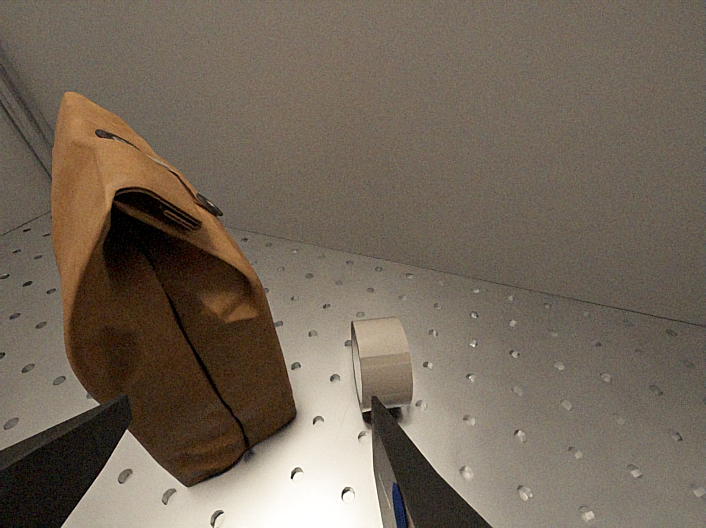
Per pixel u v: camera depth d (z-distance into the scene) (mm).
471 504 283
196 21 391
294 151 463
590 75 309
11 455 76
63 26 452
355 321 332
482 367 386
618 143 336
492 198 415
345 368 384
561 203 392
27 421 335
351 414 343
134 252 189
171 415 223
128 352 181
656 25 275
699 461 310
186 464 268
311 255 549
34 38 480
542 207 403
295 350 403
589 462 309
